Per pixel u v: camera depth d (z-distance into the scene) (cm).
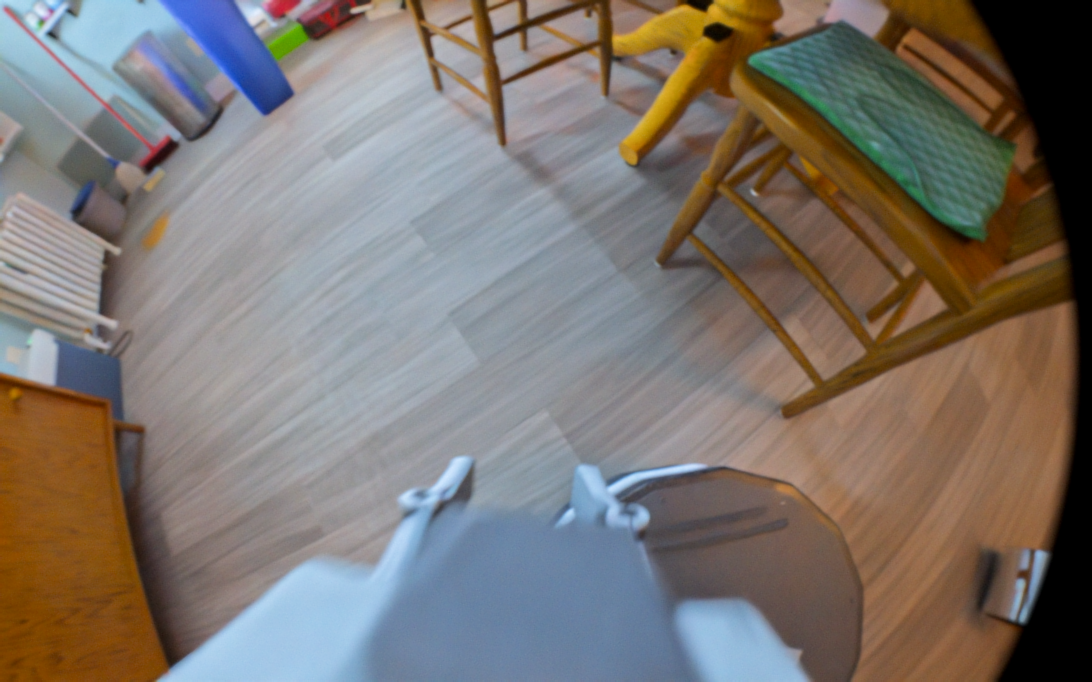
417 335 80.1
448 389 74.2
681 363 60.2
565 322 70.2
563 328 70.0
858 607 20.8
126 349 122.3
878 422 40.8
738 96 27.4
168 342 111.7
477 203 85.4
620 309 67.1
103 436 85.4
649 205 70.7
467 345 75.6
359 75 124.6
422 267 84.9
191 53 141.2
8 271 85.3
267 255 105.2
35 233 103.3
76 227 128.5
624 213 72.2
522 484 64.2
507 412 69.0
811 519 27.1
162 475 95.5
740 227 61.9
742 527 30.4
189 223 131.2
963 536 23.8
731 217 63.2
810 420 47.6
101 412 88.8
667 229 67.9
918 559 28.8
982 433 26.2
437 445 71.6
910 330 20.5
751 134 30.5
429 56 88.8
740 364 55.8
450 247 84.0
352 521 72.5
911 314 40.9
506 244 79.5
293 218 106.4
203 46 97.6
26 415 63.7
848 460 42.2
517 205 81.6
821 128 20.9
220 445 90.2
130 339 122.6
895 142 16.2
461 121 96.5
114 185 174.7
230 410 92.3
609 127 79.9
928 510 30.5
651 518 34.7
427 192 91.6
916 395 37.4
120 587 63.6
